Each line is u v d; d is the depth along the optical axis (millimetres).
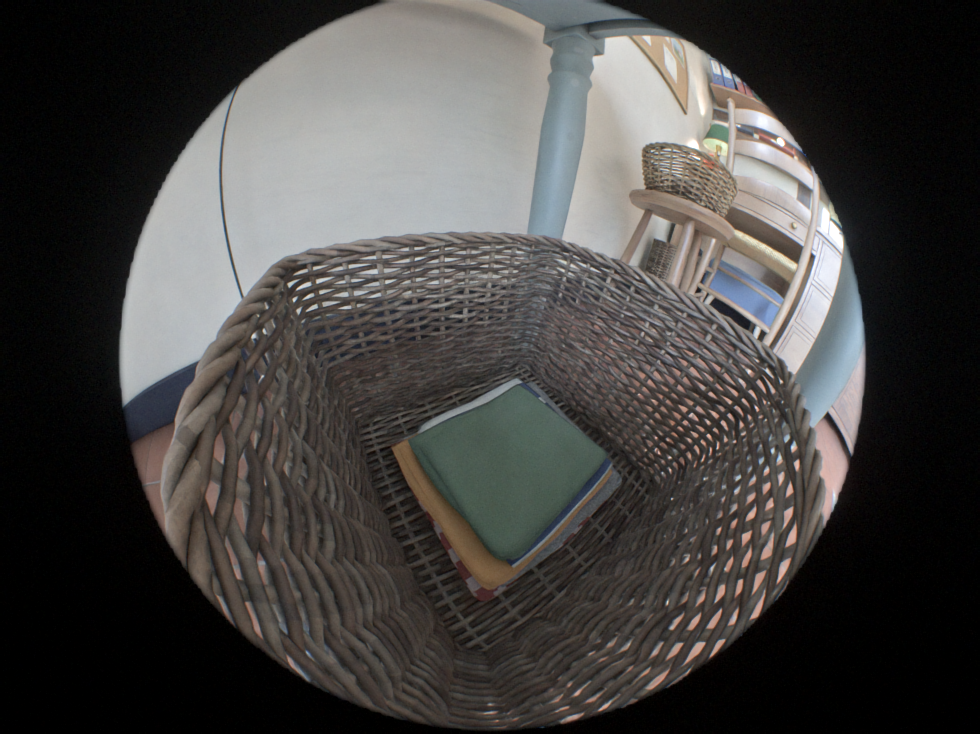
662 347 205
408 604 95
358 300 201
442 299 253
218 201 114
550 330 351
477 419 241
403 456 218
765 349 113
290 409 93
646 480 246
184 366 165
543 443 225
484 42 142
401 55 122
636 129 399
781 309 330
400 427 290
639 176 534
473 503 166
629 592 82
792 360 454
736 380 143
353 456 187
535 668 53
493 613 129
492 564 144
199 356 186
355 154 207
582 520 193
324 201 224
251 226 173
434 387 325
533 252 283
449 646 84
